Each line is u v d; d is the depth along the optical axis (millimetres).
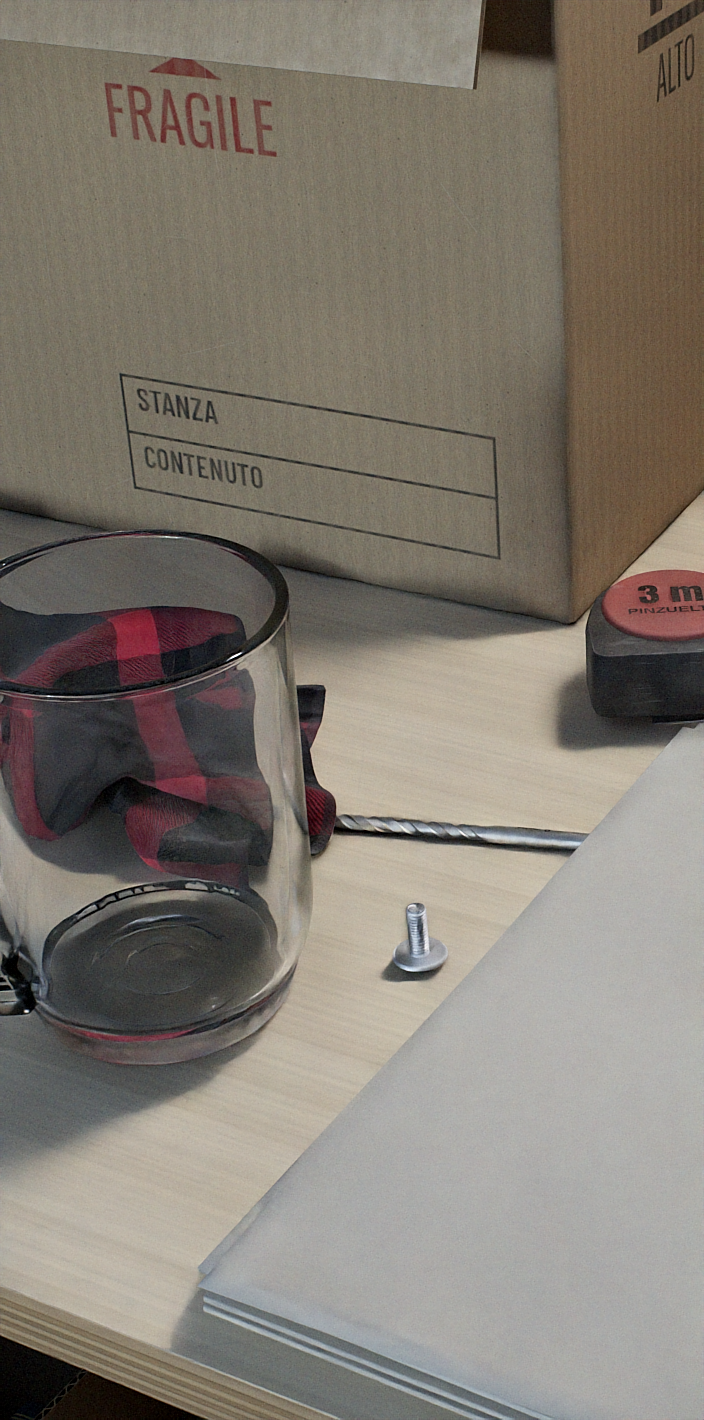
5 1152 622
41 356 912
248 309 857
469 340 820
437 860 733
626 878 696
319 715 808
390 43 729
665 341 883
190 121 830
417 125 789
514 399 823
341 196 816
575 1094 612
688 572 818
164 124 836
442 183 795
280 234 836
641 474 888
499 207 790
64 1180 611
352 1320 545
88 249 877
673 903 684
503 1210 575
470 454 843
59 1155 620
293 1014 668
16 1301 577
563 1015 641
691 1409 519
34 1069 651
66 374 911
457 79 721
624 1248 563
